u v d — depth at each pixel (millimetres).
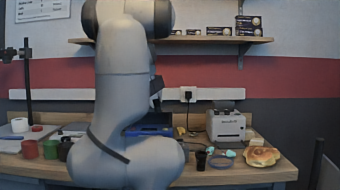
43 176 770
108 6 489
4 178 787
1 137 997
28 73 1237
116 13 487
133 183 472
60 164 816
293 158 1387
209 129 1119
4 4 1256
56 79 1332
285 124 1359
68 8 1273
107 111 442
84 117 1337
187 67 1320
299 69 1317
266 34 1293
